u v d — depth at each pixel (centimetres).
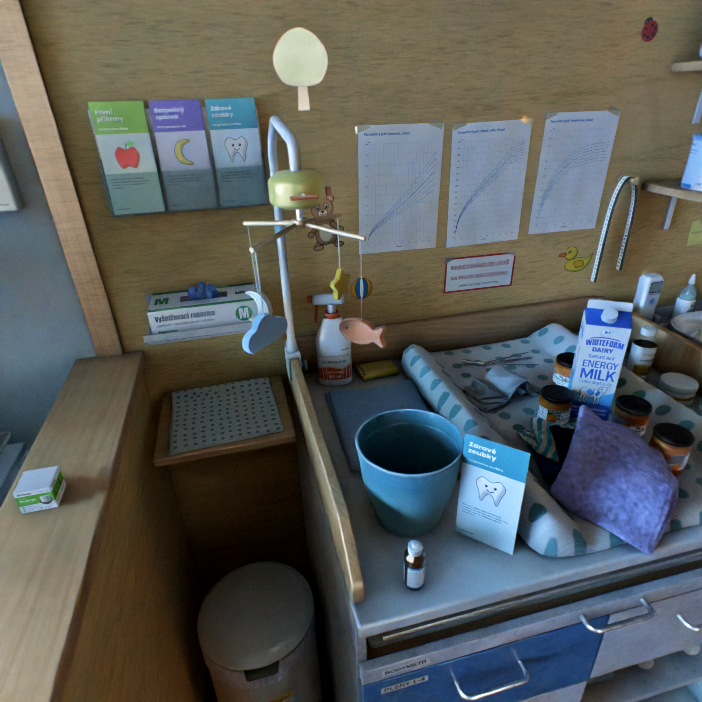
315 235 120.6
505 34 110.9
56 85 95.0
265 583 123.9
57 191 101.8
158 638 103.3
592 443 89.0
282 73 103.3
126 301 116.5
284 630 114.2
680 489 90.2
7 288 108.9
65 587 64.1
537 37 112.9
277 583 124.1
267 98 104.7
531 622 87.0
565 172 129.6
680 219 145.9
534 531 80.6
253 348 71.9
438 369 123.3
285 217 116.8
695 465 95.4
